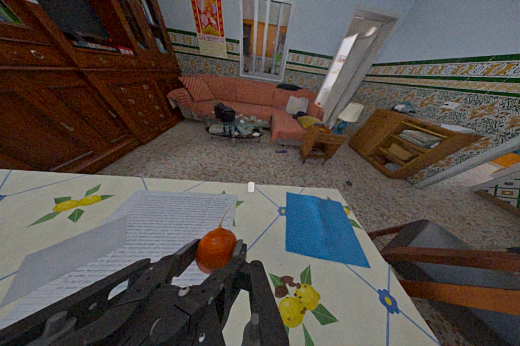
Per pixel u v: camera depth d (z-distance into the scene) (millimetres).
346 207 340
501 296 178
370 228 1058
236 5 1787
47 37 859
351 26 2991
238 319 166
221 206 296
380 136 1798
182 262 107
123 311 50
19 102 778
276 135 1768
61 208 250
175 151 1603
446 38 1437
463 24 1323
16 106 769
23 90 786
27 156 820
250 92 2434
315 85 2586
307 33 2007
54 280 173
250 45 3800
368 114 2353
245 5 3213
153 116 1757
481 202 1523
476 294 195
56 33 871
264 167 1559
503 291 177
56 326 52
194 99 2136
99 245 209
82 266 188
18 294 160
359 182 1549
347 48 3863
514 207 1422
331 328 169
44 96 863
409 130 1541
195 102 2183
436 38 1520
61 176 309
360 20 2728
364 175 1685
